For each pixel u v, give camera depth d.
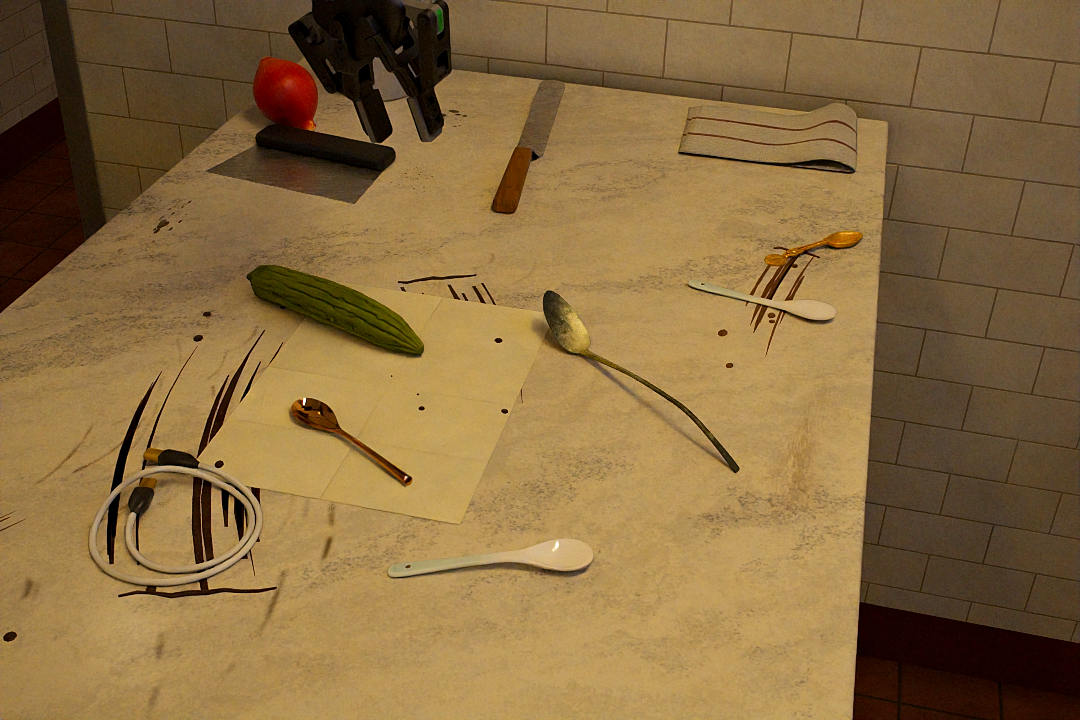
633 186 1.375
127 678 0.778
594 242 1.266
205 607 0.830
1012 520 1.836
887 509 1.878
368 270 1.205
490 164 1.411
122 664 0.787
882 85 1.551
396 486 0.938
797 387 1.064
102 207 1.929
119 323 1.113
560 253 1.245
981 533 1.861
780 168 1.426
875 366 1.757
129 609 0.826
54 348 1.077
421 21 0.901
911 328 1.714
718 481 0.956
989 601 1.922
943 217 1.621
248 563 0.866
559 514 0.918
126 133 1.850
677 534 0.904
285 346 1.090
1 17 3.269
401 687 0.779
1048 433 1.748
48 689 0.769
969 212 1.609
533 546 0.876
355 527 0.900
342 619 0.825
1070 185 1.560
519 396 1.040
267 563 0.866
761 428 1.014
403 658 0.798
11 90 3.355
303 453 0.967
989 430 1.767
